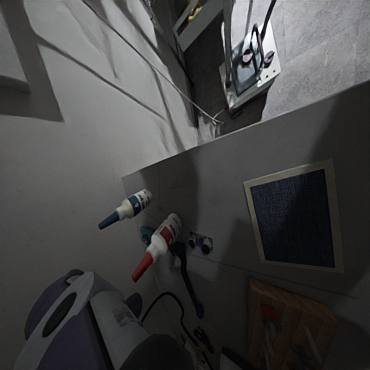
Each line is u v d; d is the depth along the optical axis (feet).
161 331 1.046
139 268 0.329
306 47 1.676
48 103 0.517
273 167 0.280
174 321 1.056
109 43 0.868
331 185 0.222
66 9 0.613
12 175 0.403
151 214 0.705
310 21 1.582
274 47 1.485
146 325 0.898
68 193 0.556
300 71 1.787
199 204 0.457
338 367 0.311
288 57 1.820
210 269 0.529
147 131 1.213
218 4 1.434
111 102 0.841
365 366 0.271
